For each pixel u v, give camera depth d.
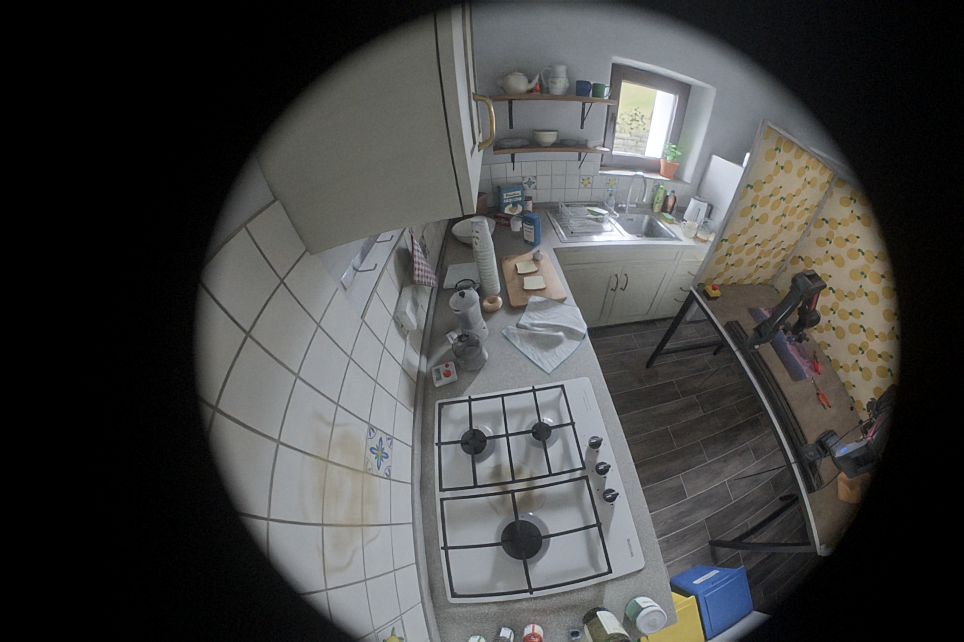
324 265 0.326
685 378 1.775
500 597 0.382
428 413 0.671
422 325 0.805
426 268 0.725
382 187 0.247
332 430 0.296
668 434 1.503
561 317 0.915
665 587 0.386
